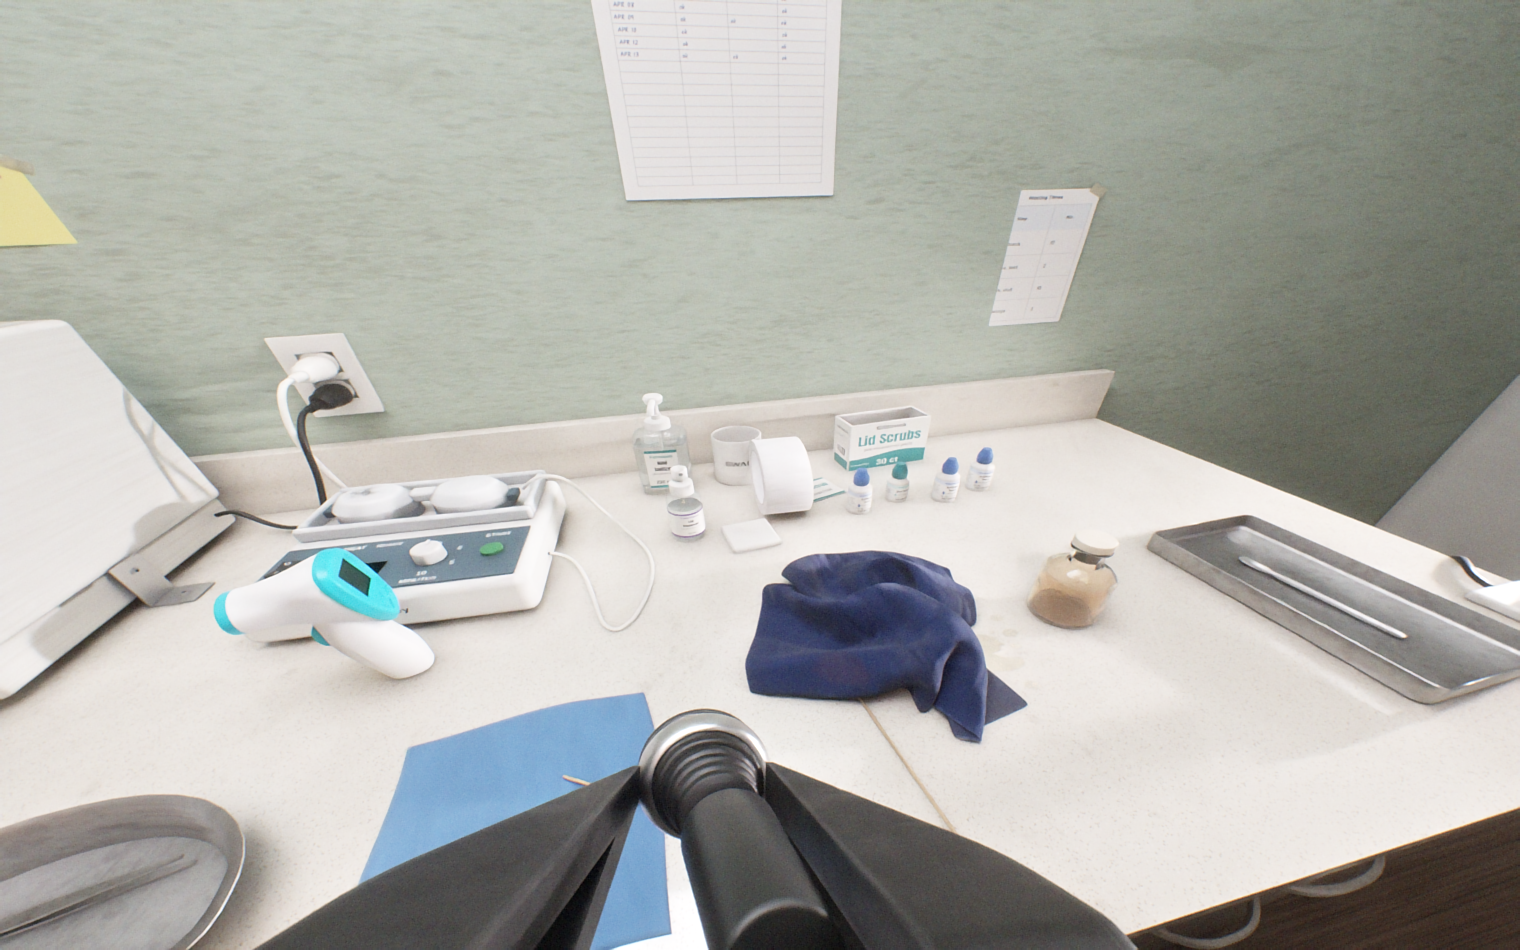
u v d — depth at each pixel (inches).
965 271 25.21
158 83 15.83
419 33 16.38
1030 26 19.75
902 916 2.04
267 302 19.83
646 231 21.15
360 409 22.80
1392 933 31.09
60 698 14.66
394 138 17.76
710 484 25.49
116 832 10.85
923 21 18.95
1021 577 18.21
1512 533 42.12
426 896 2.20
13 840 10.29
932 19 18.97
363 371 21.94
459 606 16.31
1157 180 24.51
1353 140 25.43
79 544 16.41
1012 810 11.10
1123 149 23.30
